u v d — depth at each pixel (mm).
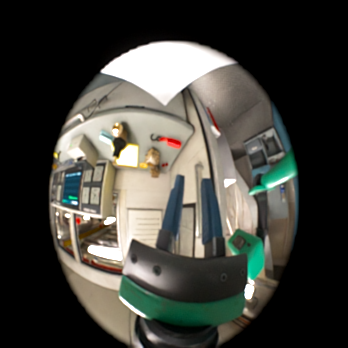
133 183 654
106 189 418
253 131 490
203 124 305
